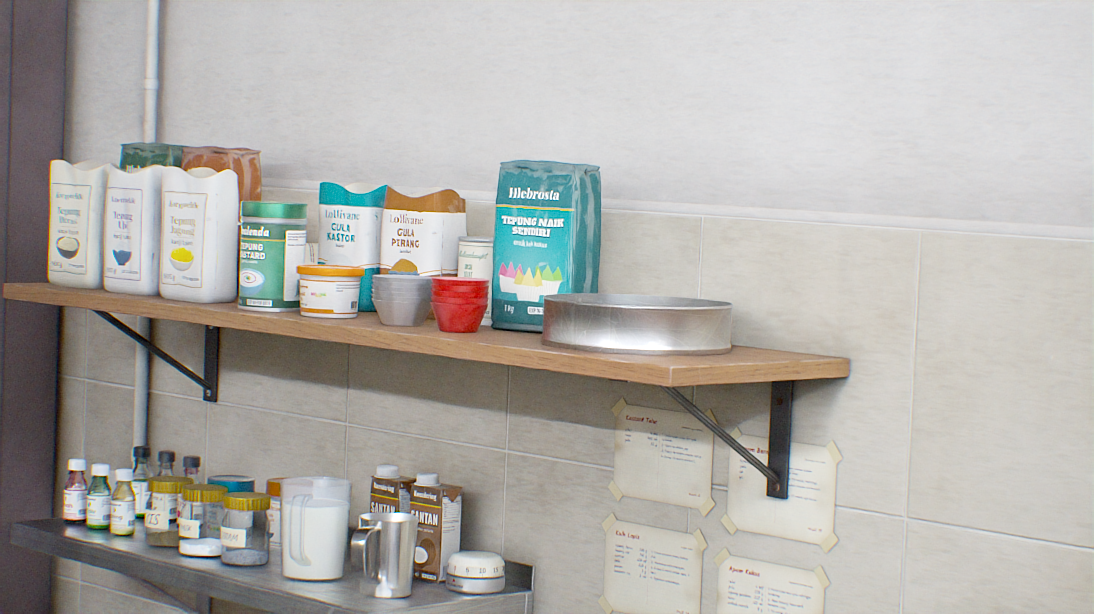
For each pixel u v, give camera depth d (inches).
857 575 101.26
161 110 136.06
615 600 111.16
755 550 105.20
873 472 100.59
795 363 98.79
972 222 97.14
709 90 106.99
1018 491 95.51
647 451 109.61
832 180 102.17
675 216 108.25
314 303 111.61
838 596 101.99
